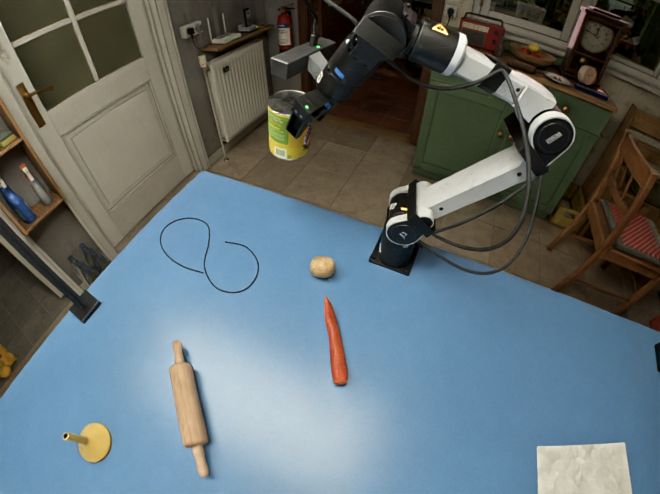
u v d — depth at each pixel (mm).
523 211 301
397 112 2713
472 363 501
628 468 342
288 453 416
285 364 510
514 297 583
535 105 321
